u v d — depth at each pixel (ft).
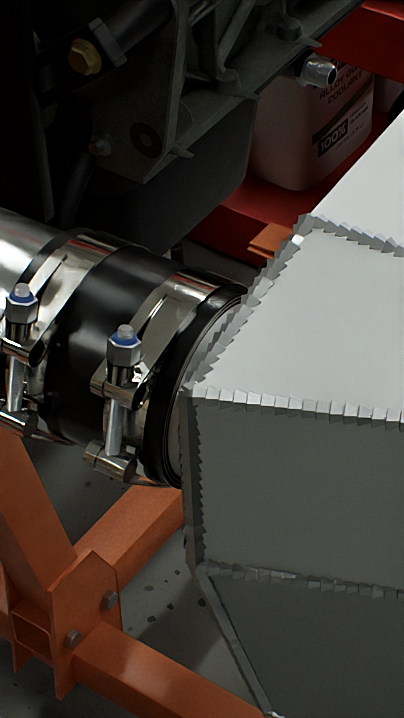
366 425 1.882
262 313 1.968
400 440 1.887
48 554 4.690
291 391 1.893
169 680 4.950
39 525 4.579
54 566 4.750
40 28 3.546
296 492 1.988
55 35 3.530
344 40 5.826
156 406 2.015
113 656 5.022
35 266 2.118
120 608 5.202
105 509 5.908
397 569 2.048
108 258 2.120
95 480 6.015
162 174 3.985
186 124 3.587
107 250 2.130
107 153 3.640
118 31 3.165
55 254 2.115
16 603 4.993
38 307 2.087
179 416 1.948
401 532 1.998
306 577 2.097
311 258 2.015
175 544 5.775
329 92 6.643
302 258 2.016
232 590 2.192
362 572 2.067
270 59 3.964
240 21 3.882
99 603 5.065
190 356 2.014
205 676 5.352
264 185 6.930
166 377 2.007
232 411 1.914
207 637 5.469
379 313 1.946
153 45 3.365
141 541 5.181
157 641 5.463
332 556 2.058
